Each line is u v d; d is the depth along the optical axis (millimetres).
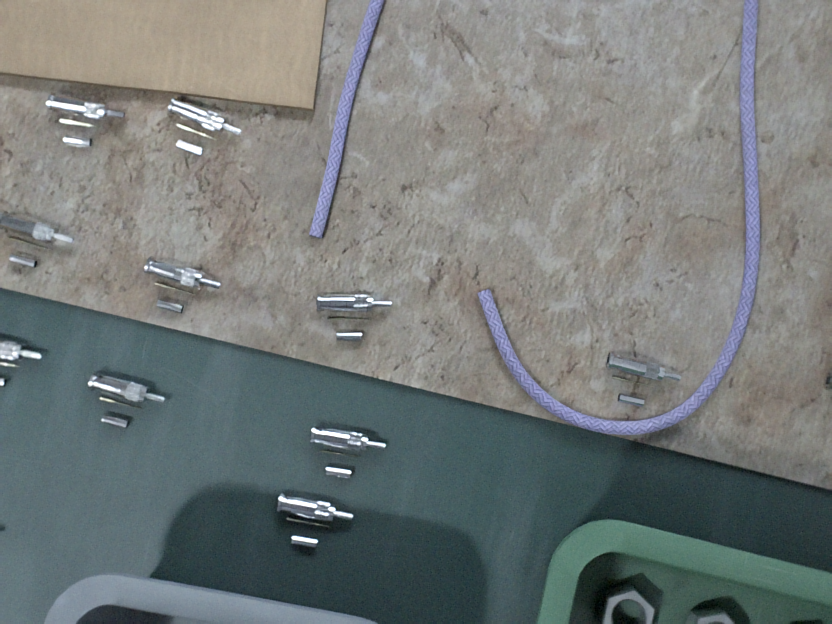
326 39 406
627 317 400
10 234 400
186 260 400
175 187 402
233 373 400
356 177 403
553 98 406
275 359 400
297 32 402
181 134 404
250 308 399
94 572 395
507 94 406
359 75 402
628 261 402
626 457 399
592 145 404
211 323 399
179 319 399
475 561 396
